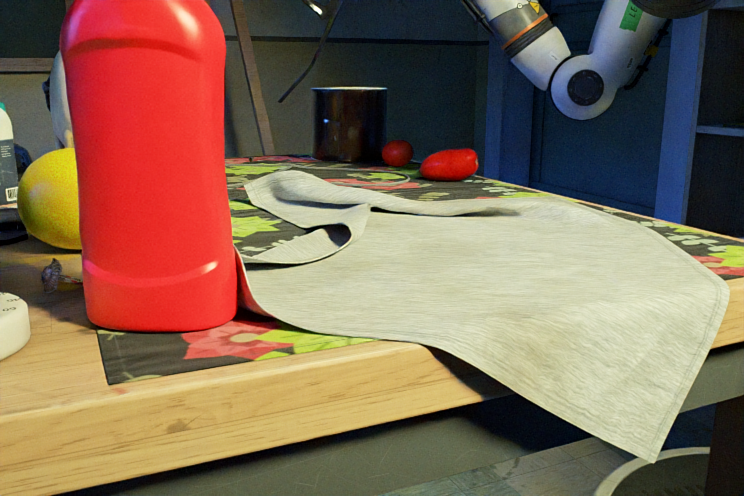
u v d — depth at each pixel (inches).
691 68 89.60
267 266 17.68
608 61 36.80
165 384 11.18
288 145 123.42
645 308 15.06
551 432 15.74
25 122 105.25
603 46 36.80
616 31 36.50
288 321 13.26
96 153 12.54
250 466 12.72
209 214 12.89
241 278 13.99
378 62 126.99
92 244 13.08
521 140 131.44
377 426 13.70
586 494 57.76
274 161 38.86
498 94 128.71
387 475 14.07
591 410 14.69
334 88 40.72
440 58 132.03
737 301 16.43
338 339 13.01
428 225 22.45
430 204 23.81
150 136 12.31
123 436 10.91
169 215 12.69
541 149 131.03
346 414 12.54
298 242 19.12
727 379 18.00
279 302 14.92
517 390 13.52
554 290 15.78
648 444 15.69
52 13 103.01
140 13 11.73
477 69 135.47
